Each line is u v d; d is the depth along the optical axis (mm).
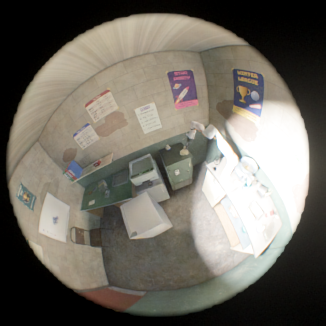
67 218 961
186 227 1373
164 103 1099
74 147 1123
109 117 1040
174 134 1502
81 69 288
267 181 540
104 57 315
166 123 1329
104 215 1950
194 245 1096
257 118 483
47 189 759
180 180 1713
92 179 1728
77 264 450
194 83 921
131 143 1425
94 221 1646
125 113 1073
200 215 1440
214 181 1052
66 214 987
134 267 969
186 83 917
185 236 1262
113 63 521
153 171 1296
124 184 1507
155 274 824
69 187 1354
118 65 576
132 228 873
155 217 911
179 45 376
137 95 942
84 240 986
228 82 572
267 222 334
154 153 1688
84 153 1269
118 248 1304
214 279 416
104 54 268
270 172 484
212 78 752
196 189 1821
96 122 1019
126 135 1306
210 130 621
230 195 774
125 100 948
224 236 997
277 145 326
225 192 833
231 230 951
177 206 1706
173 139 1570
